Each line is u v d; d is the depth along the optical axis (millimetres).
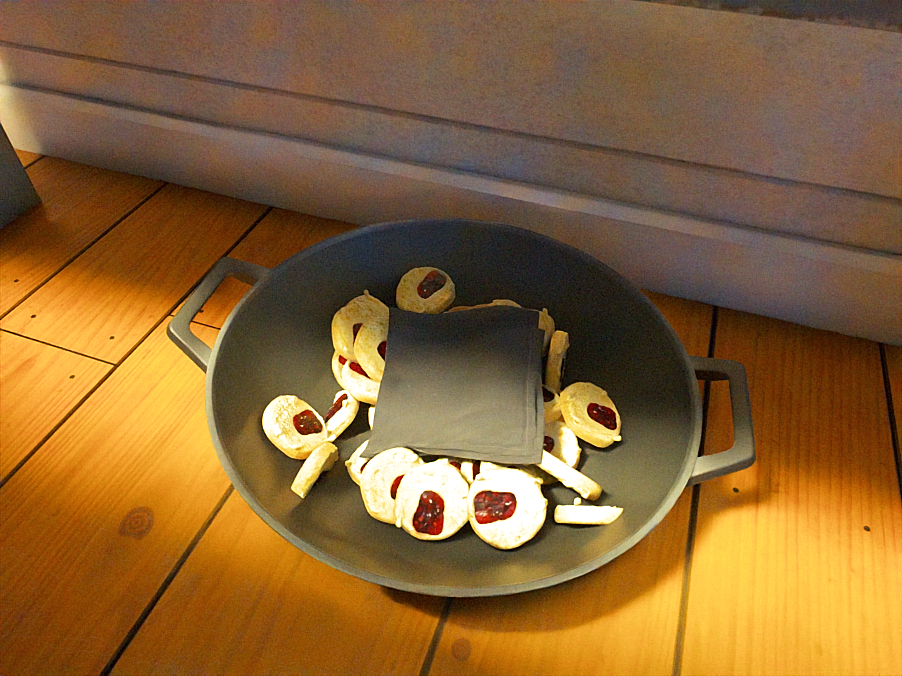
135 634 431
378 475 450
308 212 767
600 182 626
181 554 469
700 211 611
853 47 481
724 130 553
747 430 436
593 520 425
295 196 756
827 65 494
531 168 642
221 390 458
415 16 578
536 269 602
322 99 674
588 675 414
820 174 550
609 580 458
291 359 536
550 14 538
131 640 429
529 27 551
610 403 514
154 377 588
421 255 609
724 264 624
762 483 513
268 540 478
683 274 647
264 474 432
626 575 460
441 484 444
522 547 437
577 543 417
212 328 633
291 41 637
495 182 655
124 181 818
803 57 496
